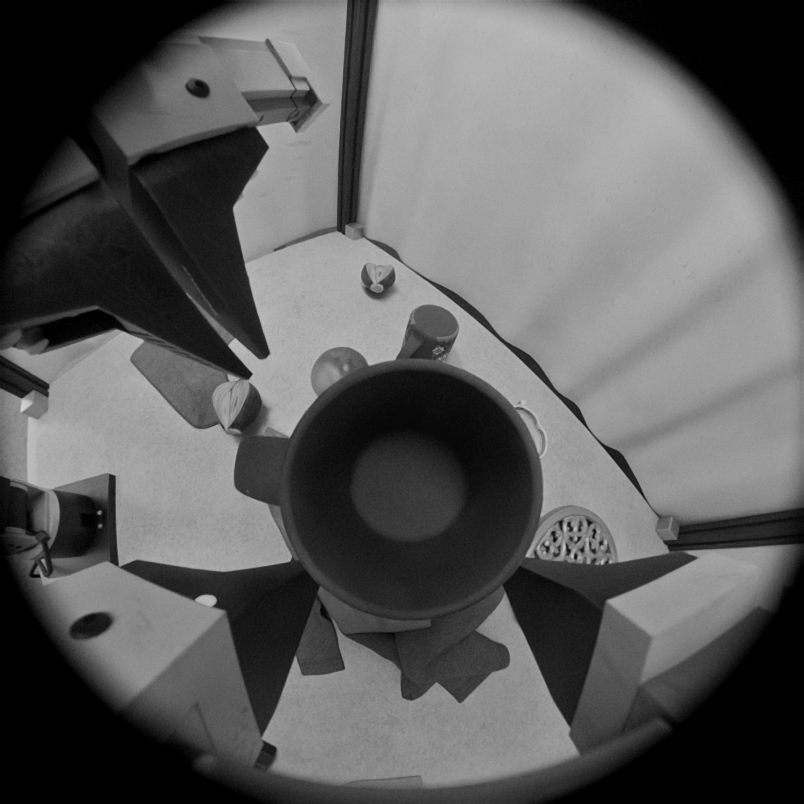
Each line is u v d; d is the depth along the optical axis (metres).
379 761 0.131
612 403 0.372
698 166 0.115
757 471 0.177
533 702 0.184
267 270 0.486
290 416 0.341
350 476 0.133
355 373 0.074
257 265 0.491
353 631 0.202
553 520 0.306
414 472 0.142
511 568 0.056
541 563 0.061
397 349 0.432
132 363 0.316
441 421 0.124
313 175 0.451
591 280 0.304
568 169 0.231
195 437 0.294
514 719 0.170
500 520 0.080
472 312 0.795
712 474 0.245
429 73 0.232
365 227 0.593
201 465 0.279
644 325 0.263
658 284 0.226
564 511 0.316
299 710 0.154
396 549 0.110
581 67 0.125
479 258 0.441
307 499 0.075
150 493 0.239
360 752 0.136
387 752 0.139
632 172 0.170
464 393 0.082
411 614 0.053
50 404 0.233
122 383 0.297
